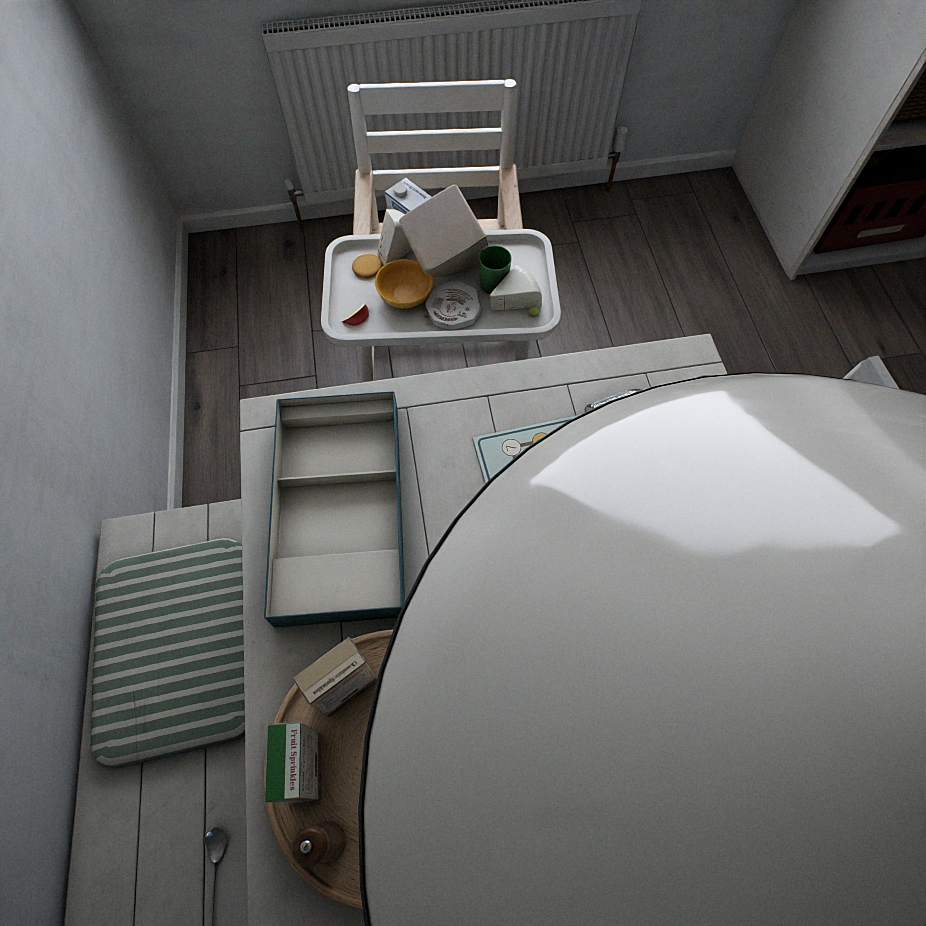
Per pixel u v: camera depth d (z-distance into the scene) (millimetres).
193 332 2262
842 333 2247
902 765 154
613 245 2434
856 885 152
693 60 2219
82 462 1451
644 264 2391
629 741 193
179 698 1253
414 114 2121
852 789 157
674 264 2391
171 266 2259
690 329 2258
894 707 160
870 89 1858
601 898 185
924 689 158
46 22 1612
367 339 1299
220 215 2426
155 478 1841
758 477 233
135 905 1136
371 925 239
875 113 1853
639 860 181
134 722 1236
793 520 209
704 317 2281
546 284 1380
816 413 269
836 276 2361
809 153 2149
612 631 214
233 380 2173
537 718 215
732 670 185
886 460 227
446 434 1203
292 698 961
